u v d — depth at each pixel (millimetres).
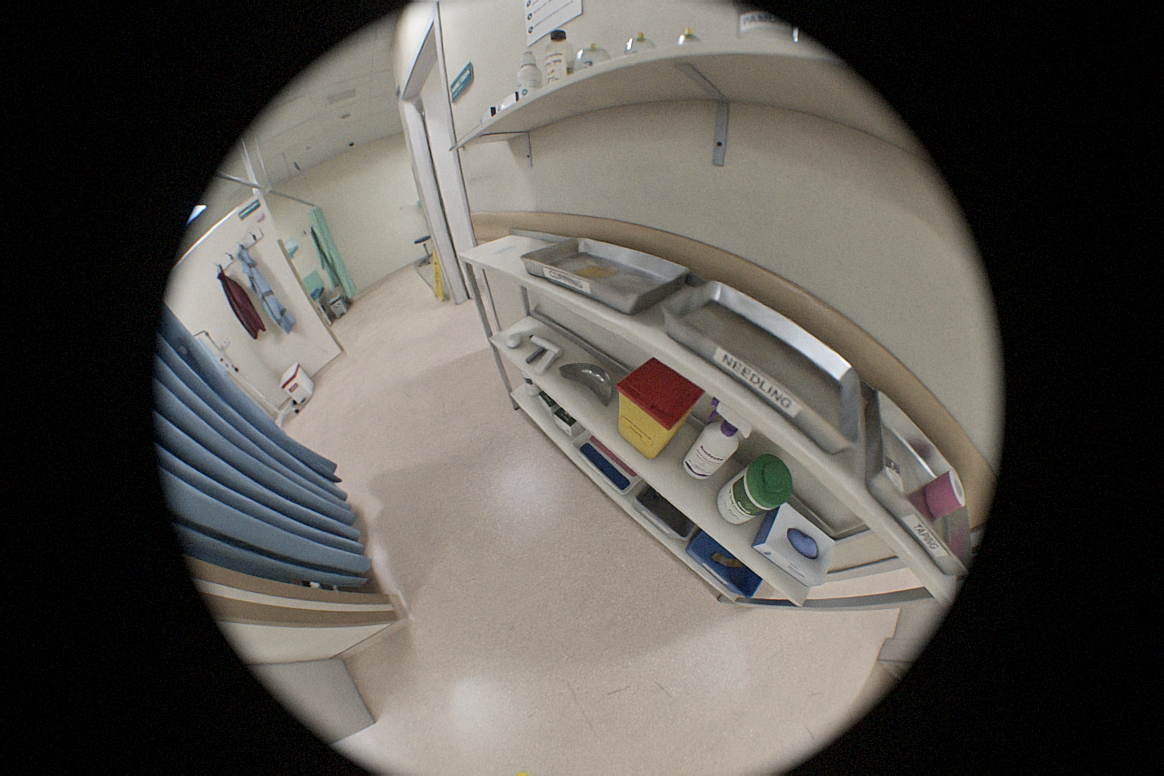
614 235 474
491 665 524
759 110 121
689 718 318
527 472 1088
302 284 1141
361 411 1367
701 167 258
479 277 2135
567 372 772
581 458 965
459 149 647
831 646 316
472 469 1099
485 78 302
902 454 142
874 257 132
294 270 1003
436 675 449
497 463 1120
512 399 1247
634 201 400
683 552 697
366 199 2236
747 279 319
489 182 680
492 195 723
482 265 565
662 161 296
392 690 333
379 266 3203
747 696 320
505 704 406
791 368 261
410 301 2486
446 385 1473
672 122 223
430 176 1215
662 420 432
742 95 108
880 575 408
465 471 1092
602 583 765
